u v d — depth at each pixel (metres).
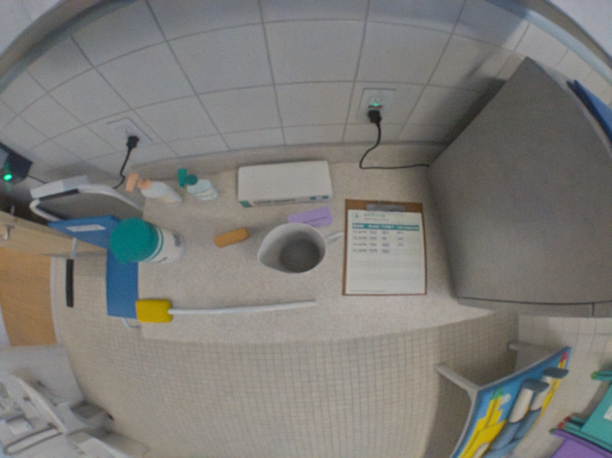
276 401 1.149
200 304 0.574
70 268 0.756
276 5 0.211
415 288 0.570
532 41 0.188
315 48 0.306
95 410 0.892
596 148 0.149
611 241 0.141
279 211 0.658
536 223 0.293
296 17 0.238
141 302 0.538
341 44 0.298
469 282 0.490
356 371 1.217
